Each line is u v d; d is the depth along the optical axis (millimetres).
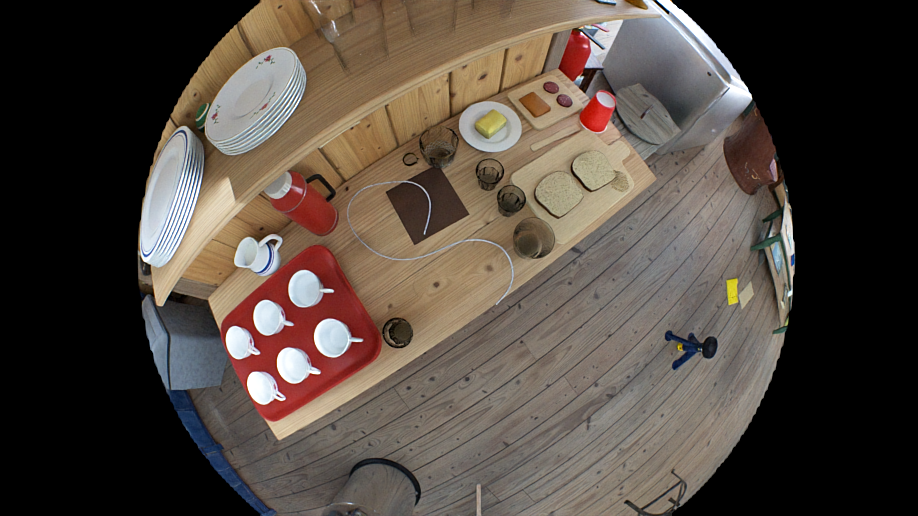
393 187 768
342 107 300
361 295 720
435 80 635
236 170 286
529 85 825
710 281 1533
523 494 1307
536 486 1317
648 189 1628
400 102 636
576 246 1555
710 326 1481
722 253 1568
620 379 1430
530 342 1465
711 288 1525
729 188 1663
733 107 1065
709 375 1422
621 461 1336
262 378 658
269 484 1243
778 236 1184
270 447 1309
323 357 688
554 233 736
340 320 706
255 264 625
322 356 688
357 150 695
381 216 756
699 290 1522
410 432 1372
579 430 1380
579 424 1387
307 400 642
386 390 1409
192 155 248
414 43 320
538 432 1380
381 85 306
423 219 754
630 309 1499
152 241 215
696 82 1010
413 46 318
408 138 786
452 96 731
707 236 1586
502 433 1378
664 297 1512
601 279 1526
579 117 818
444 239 747
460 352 1452
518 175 762
